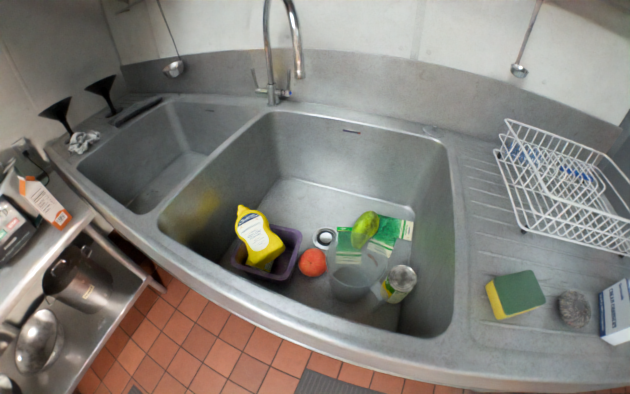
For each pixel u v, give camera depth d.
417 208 0.761
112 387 0.632
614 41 0.262
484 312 0.263
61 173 0.855
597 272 0.257
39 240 0.471
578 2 0.268
